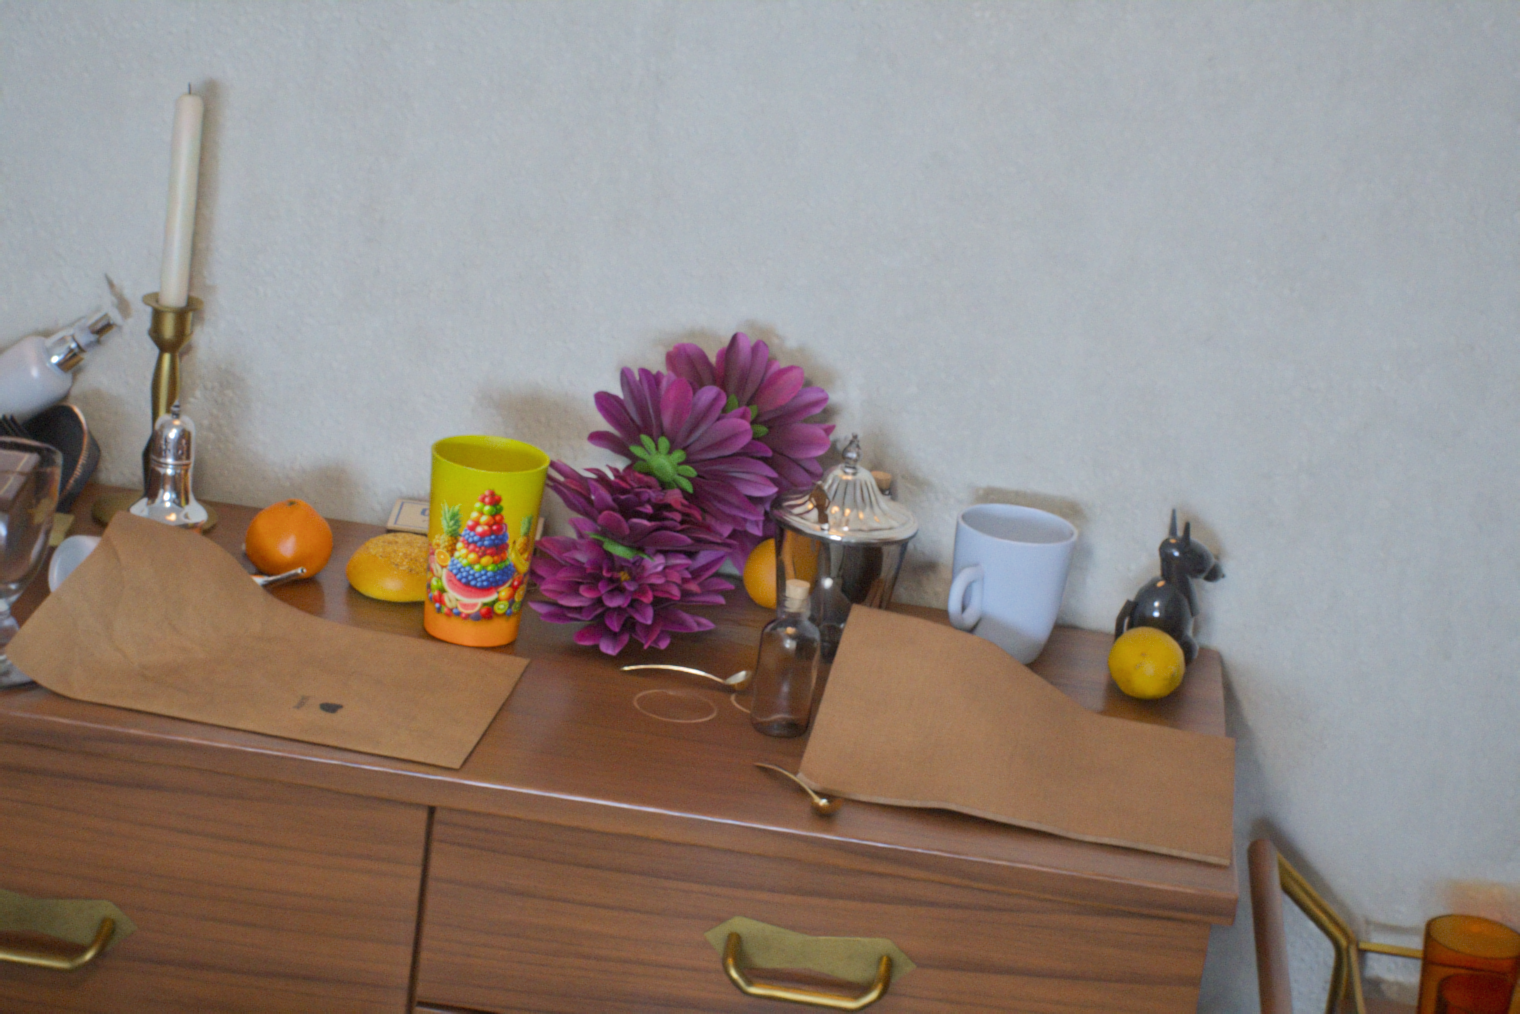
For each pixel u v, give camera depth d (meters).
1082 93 2.797
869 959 2.517
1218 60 2.782
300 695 2.583
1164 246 2.824
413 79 2.835
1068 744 2.654
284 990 2.559
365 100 2.842
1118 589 2.902
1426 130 2.784
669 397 2.730
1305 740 2.924
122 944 2.559
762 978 2.529
